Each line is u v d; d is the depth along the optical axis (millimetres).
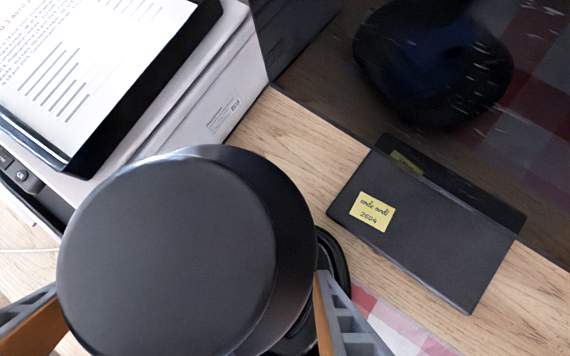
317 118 445
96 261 57
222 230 60
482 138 193
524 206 224
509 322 343
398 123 241
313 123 444
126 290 56
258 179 95
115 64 315
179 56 303
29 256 431
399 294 364
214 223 60
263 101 464
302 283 95
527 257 360
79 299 55
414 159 273
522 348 334
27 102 313
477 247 357
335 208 389
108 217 59
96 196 59
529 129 163
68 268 56
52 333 82
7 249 438
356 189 393
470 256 355
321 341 78
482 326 345
